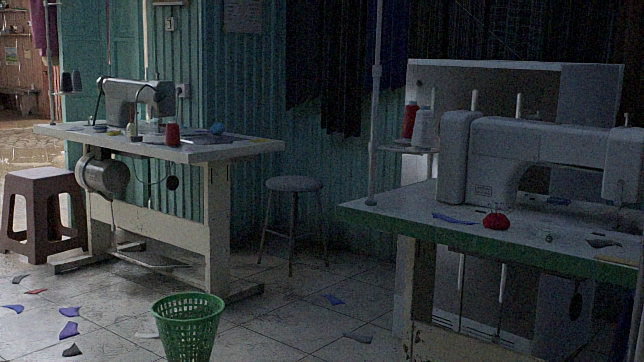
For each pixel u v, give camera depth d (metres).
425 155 2.412
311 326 2.748
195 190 3.640
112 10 3.799
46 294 3.011
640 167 1.461
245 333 2.661
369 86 3.406
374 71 1.650
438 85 2.334
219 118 3.582
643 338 0.830
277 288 3.174
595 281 2.587
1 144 7.467
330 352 2.516
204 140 2.835
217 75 3.523
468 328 2.381
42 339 2.553
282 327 2.729
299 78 3.671
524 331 2.225
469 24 2.957
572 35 2.690
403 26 3.209
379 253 3.646
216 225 2.805
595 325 2.845
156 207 3.880
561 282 2.312
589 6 2.634
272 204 4.039
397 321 2.610
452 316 2.423
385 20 3.270
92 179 3.101
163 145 2.664
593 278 1.316
